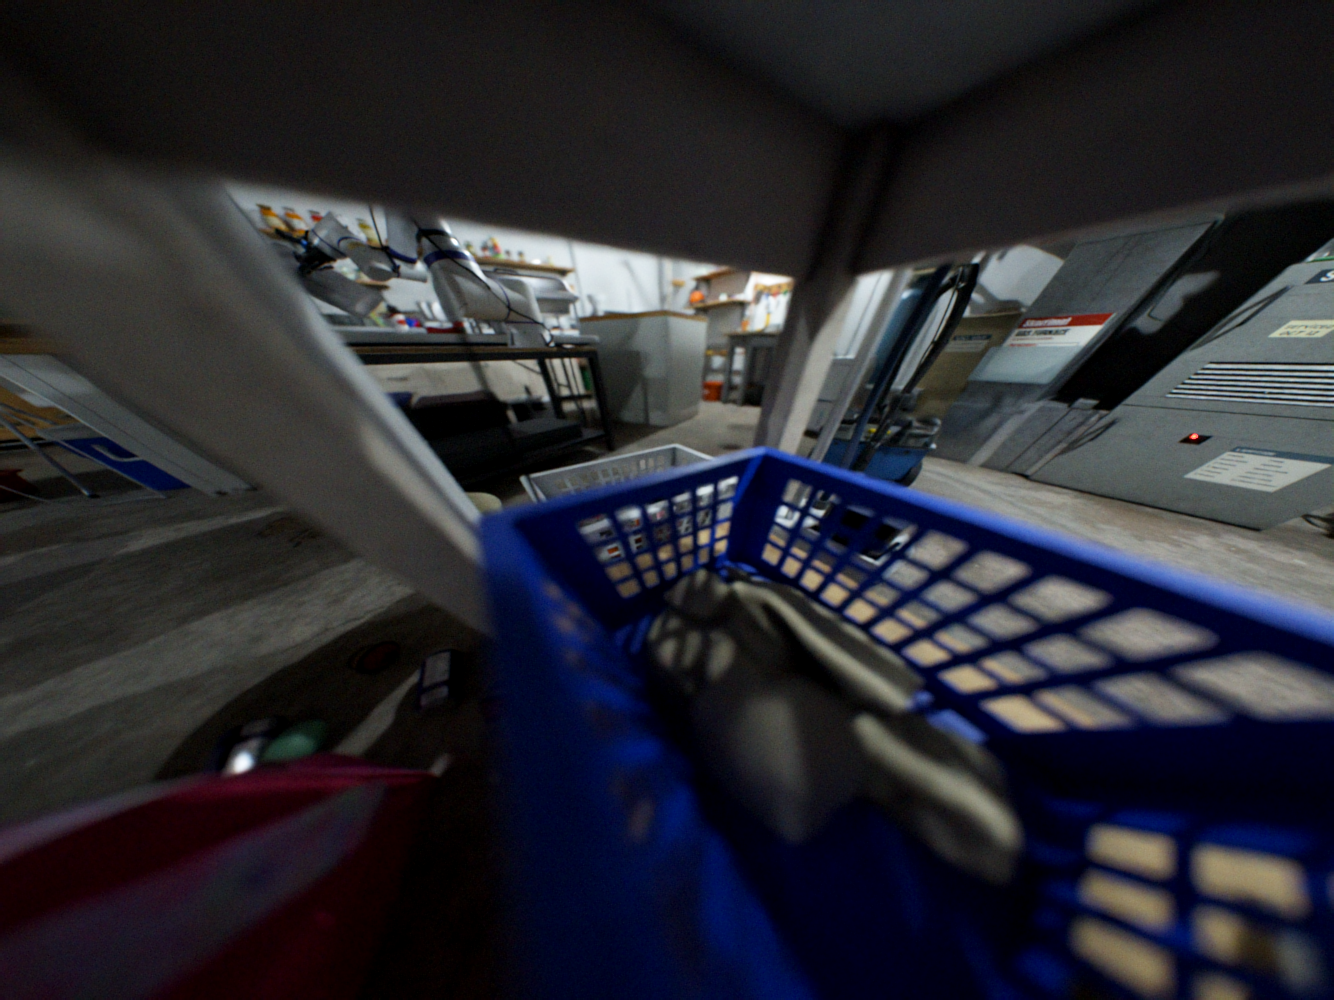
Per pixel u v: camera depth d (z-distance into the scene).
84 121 0.103
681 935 0.178
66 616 0.633
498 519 0.242
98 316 0.113
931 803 0.212
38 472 1.438
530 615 0.153
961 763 0.228
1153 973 0.166
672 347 1.783
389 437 0.276
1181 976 0.133
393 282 2.386
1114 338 1.178
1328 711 0.144
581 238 0.194
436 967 0.266
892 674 0.268
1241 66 0.142
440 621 0.609
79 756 0.410
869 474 1.125
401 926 0.285
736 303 2.697
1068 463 1.100
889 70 0.186
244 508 1.072
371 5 0.116
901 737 0.251
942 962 0.168
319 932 0.235
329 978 0.238
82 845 0.153
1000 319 1.282
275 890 0.183
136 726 0.442
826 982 0.163
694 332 1.952
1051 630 0.215
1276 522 0.834
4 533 0.937
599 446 1.721
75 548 0.859
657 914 0.081
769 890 0.191
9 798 0.371
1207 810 0.173
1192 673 0.495
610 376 2.087
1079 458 1.074
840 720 0.240
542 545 0.273
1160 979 0.164
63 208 0.099
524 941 0.068
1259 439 0.804
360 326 2.161
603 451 1.634
